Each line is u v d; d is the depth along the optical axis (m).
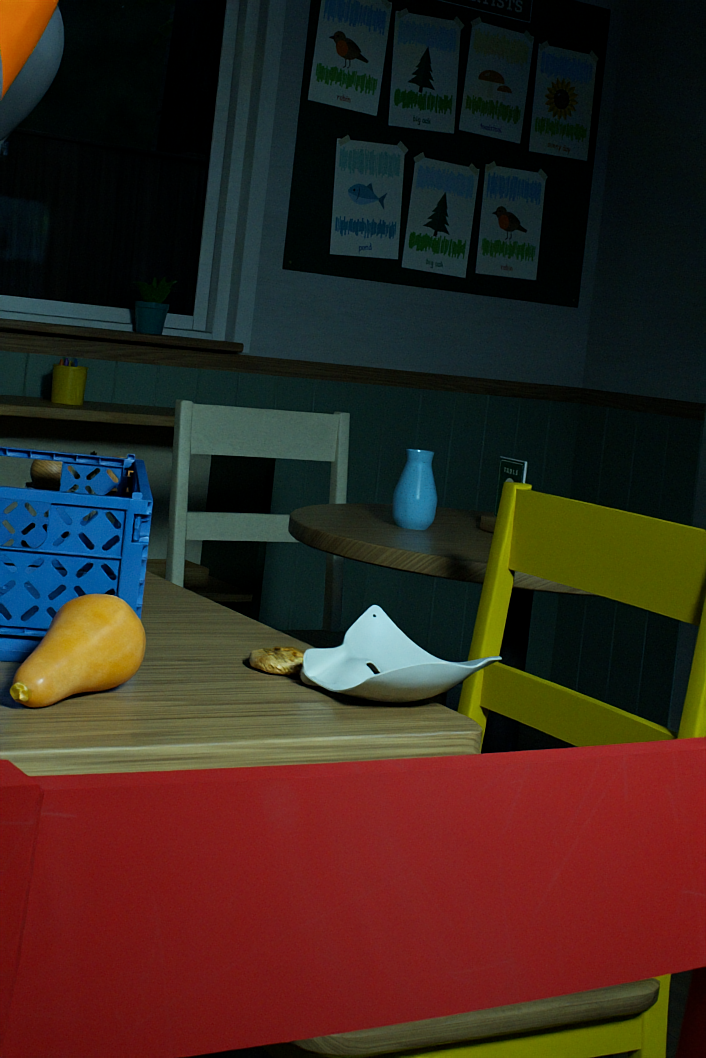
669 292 4.244
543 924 0.585
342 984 0.539
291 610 4.076
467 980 0.567
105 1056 0.497
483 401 4.340
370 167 4.098
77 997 0.491
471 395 4.317
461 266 4.268
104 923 0.494
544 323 4.434
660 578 1.560
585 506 1.671
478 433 4.339
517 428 4.408
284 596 4.061
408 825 0.548
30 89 1.453
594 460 4.442
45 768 0.939
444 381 4.266
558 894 0.588
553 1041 1.409
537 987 0.586
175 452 2.841
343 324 4.097
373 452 4.168
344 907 0.537
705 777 0.628
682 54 4.275
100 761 0.957
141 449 3.809
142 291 3.779
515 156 4.334
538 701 1.682
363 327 4.129
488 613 1.765
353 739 1.048
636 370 4.331
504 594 1.770
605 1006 1.405
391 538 2.132
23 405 3.333
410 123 4.151
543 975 0.587
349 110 4.054
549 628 4.518
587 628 4.411
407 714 1.125
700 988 0.667
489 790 0.566
